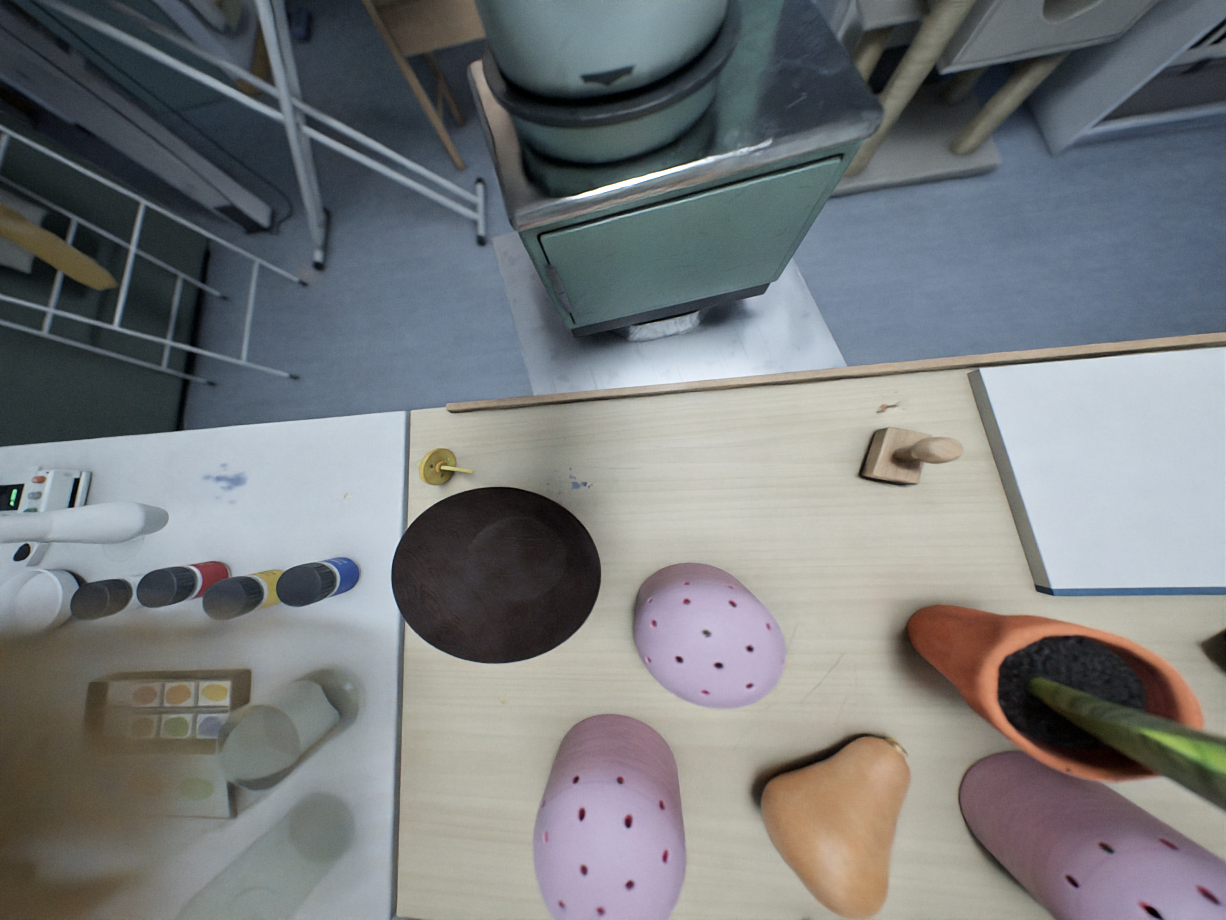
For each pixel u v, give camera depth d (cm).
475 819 26.5
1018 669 18.0
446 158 141.1
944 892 21.9
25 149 102.4
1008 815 20.0
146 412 121.5
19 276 98.9
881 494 26.8
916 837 22.6
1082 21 74.6
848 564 26.2
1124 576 22.8
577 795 19.9
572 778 21.0
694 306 37.9
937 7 72.9
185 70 81.8
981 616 21.0
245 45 160.1
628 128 19.4
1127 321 94.2
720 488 28.6
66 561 36.7
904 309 103.4
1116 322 94.5
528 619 27.1
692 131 21.1
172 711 30.9
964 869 22.0
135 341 120.8
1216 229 95.4
